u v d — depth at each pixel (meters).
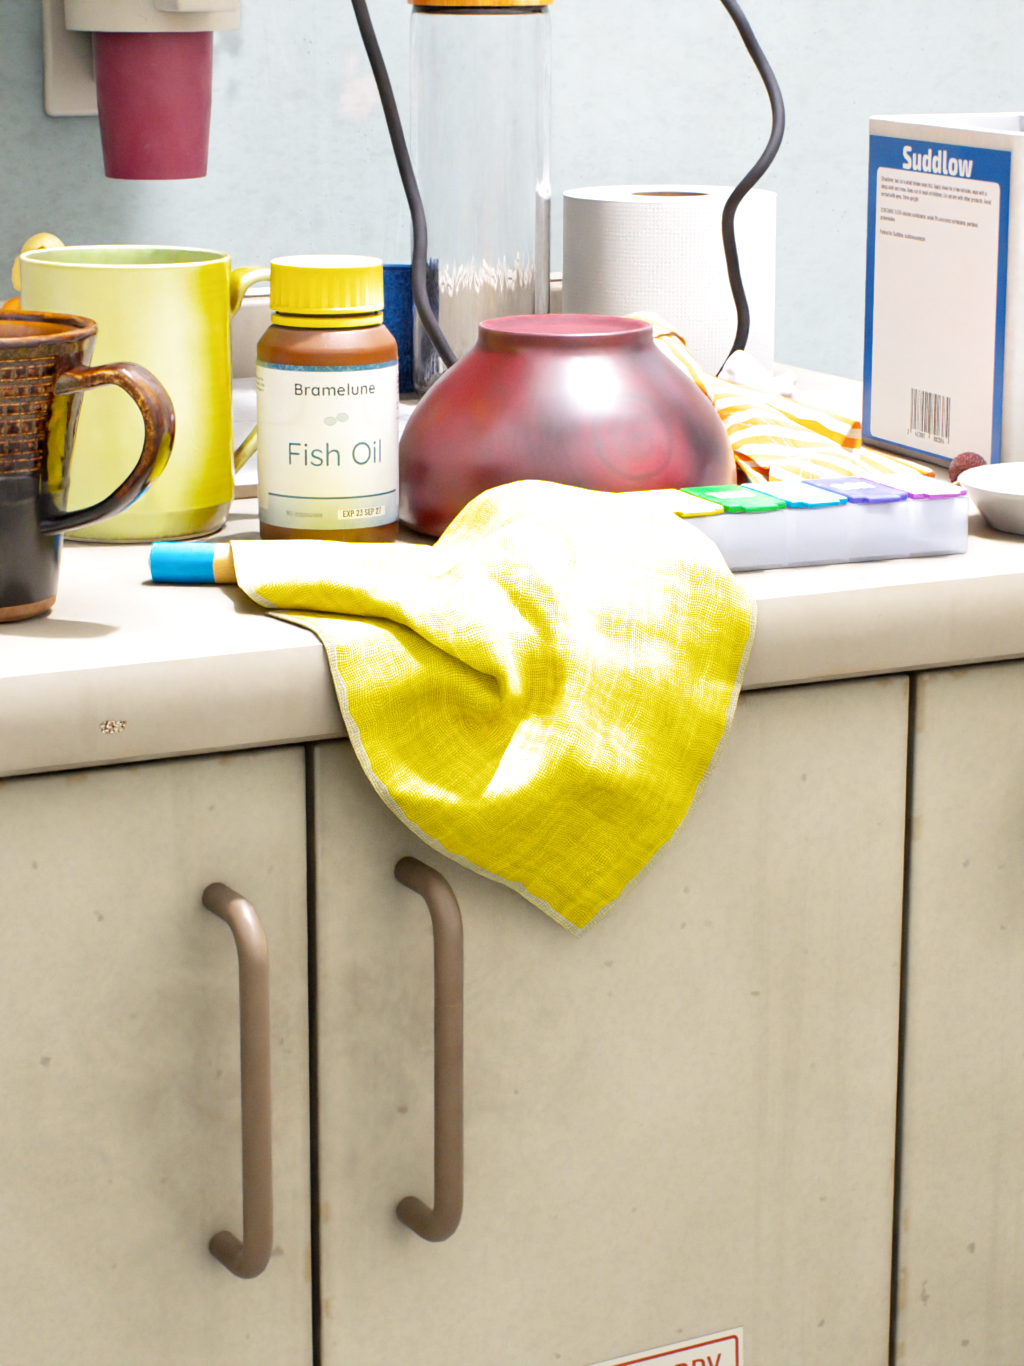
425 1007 1.202
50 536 1.151
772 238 1.725
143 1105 1.158
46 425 1.132
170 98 1.584
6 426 1.122
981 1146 1.333
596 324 1.345
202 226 1.722
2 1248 1.144
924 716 1.278
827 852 1.270
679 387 1.307
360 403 1.267
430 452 1.297
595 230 1.703
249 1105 1.136
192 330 1.288
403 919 1.191
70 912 1.131
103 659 1.103
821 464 1.359
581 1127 1.243
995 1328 1.356
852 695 1.261
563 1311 1.256
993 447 1.443
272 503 1.281
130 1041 1.151
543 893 1.197
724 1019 1.263
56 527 1.144
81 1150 1.150
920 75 1.903
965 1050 1.320
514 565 1.172
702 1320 1.287
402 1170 1.211
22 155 1.670
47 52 1.658
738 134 1.857
